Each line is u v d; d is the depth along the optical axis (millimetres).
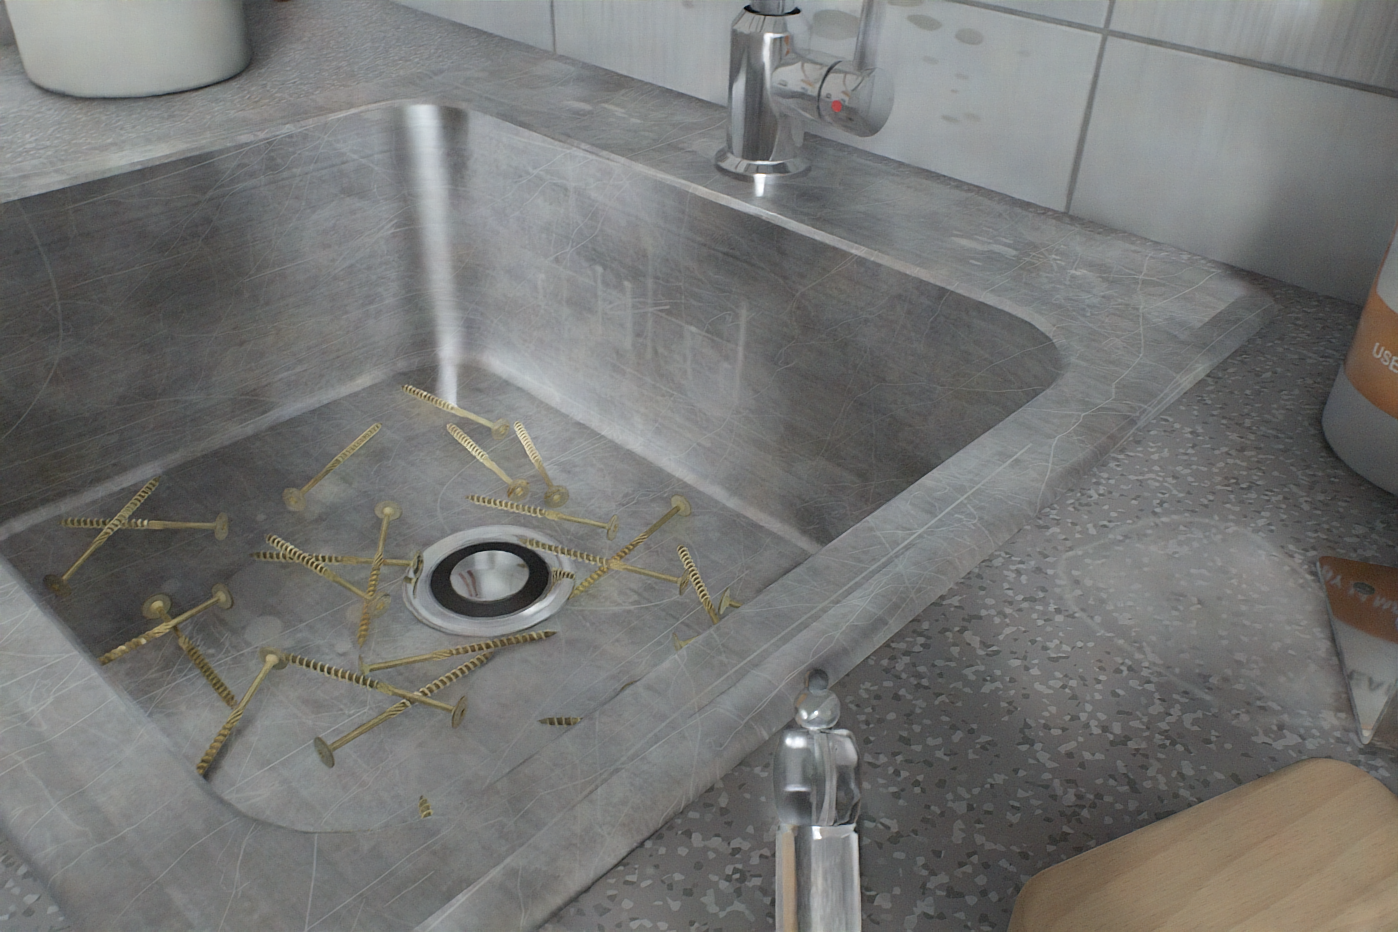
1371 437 399
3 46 800
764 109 603
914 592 347
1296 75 505
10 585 341
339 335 750
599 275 690
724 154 632
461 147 733
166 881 260
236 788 497
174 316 665
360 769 507
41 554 621
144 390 668
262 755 512
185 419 692
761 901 263
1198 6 519
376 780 502
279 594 600
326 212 713
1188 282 532
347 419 738
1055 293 519
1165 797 290
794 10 607
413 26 871
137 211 630
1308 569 366
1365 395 400
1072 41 565
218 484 677
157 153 633
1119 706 316
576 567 623
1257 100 518
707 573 623
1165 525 383
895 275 545
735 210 600
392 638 575
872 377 576
